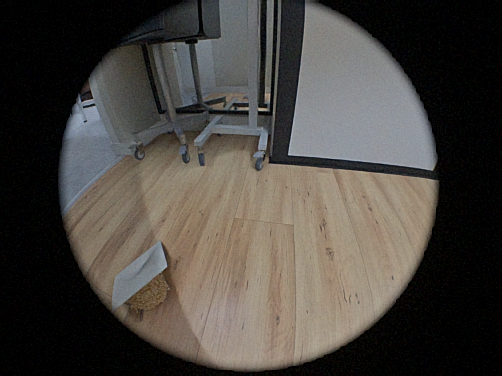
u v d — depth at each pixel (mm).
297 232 496
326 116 623
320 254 440
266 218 539
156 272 321
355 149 686
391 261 405
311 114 629
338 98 574
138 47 773
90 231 492
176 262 428
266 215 548
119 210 568
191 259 436
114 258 427
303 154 745
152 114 995
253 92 674
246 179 694
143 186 670
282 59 522
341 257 429
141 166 785
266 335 304
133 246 460
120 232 496
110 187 667
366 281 374
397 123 580
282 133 692
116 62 663
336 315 323
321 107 606
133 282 323
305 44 486
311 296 360
